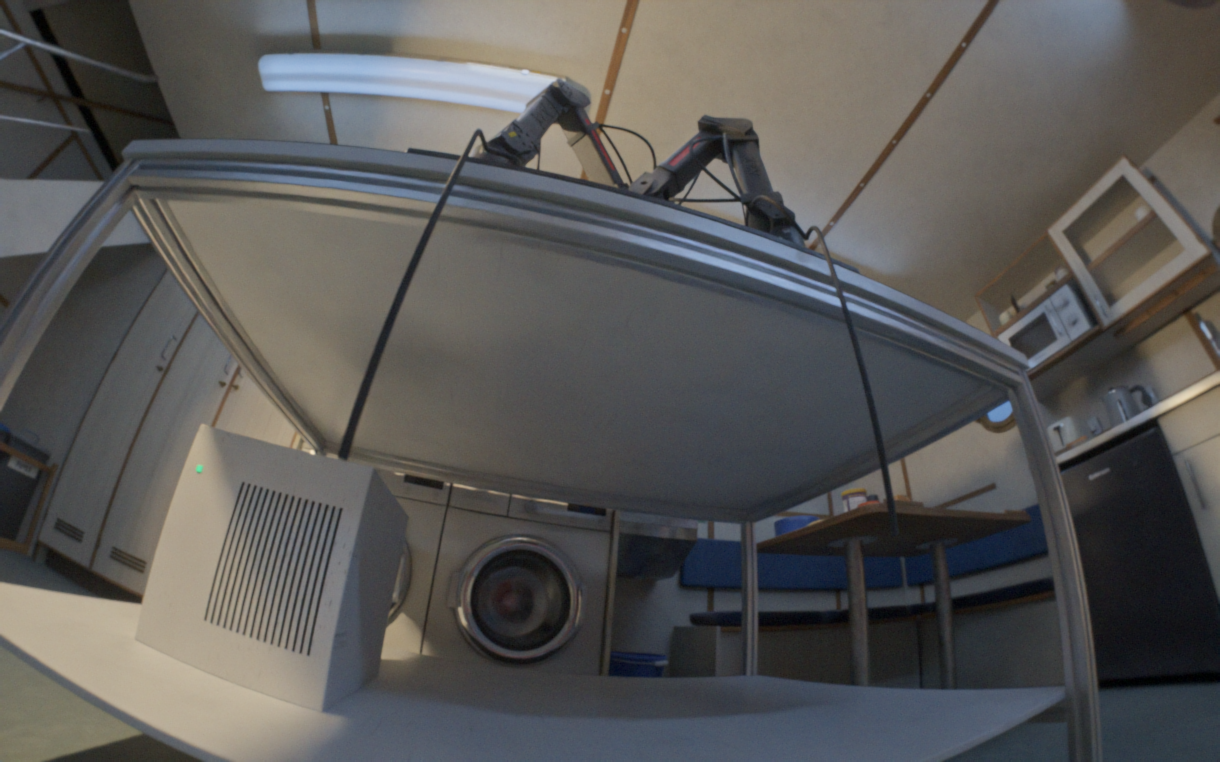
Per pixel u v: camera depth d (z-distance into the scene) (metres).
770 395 0.792
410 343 0.761
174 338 1.541
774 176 1.668
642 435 1.004
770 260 0.509
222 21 1.101
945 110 1.194
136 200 0.406
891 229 1.763
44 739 0.254
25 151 1.029
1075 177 1.164
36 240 0.913
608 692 0.873
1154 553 0.652
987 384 0.592
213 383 1.517
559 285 0.598
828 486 1.100
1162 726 0.342
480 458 1.262
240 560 0.439
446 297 0.641
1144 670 0.565
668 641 1.940
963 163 1.355
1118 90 0.770
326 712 0.391
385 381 0.901
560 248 0.483
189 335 1.582
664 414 0.902
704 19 1.161
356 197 0.431
